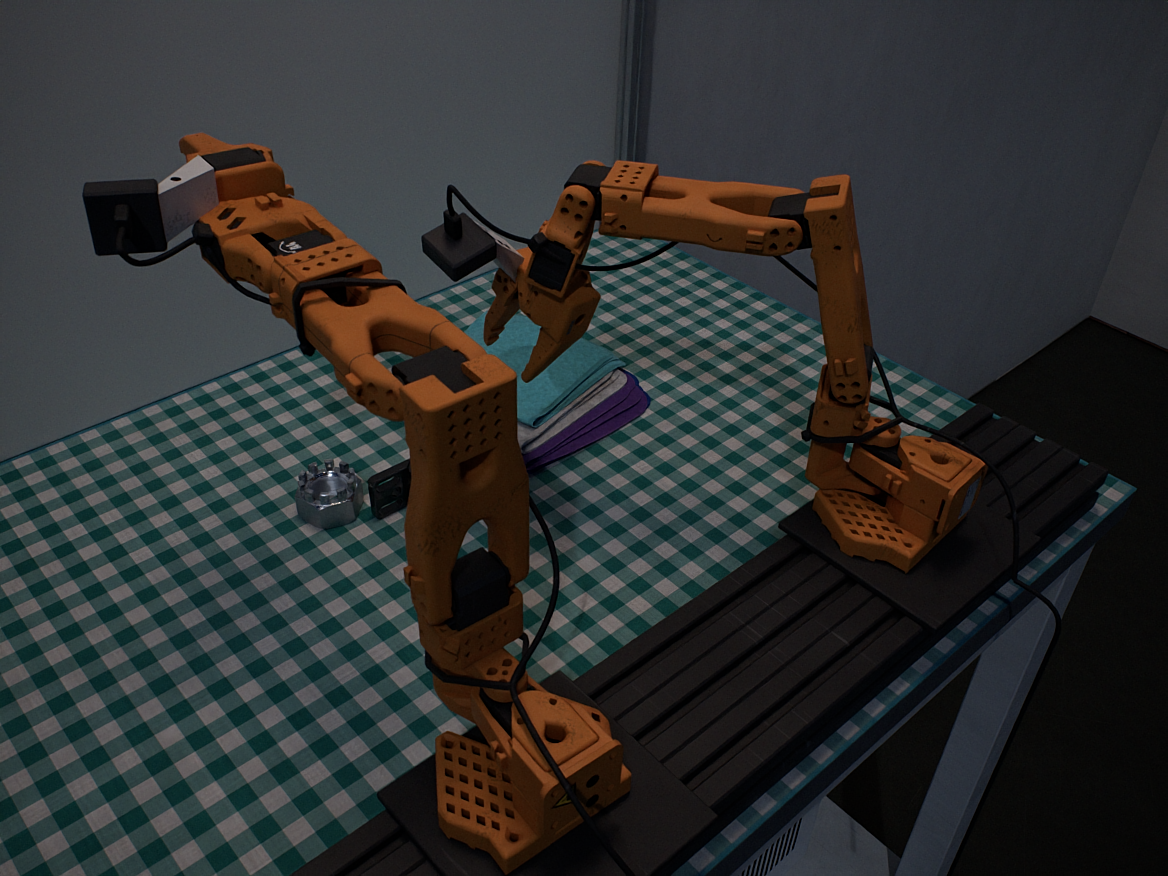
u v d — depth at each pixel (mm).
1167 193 2575
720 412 972
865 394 715
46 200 810
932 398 999
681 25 1284
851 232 674
